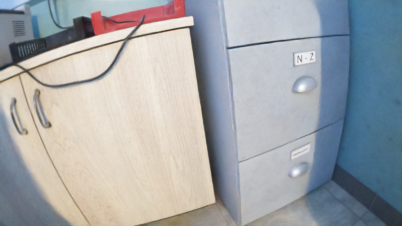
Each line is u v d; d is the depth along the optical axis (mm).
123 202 687
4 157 482
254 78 543
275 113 603
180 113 651
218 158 795
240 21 481
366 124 664
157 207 741
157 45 564
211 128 784
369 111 640
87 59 511
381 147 602
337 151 798
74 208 630
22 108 475
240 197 674
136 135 627
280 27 520
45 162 547
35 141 517
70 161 578
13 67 423
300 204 817
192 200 782
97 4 878
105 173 631
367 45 582
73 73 508
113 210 685
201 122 684
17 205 540
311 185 809
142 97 597
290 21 524
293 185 757
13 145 489
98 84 543
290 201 792
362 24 574
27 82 462
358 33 604
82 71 516
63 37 747
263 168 661
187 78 623
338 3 560
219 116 668
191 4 648
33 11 757
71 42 493
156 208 742
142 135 633
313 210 768
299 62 572
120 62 546
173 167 705
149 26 531
